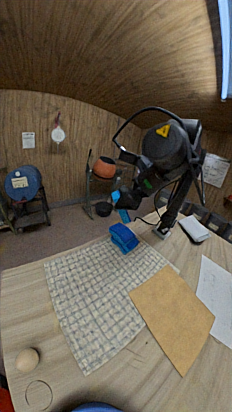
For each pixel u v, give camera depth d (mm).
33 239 1114
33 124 972
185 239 449
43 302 148
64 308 150
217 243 414
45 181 1596
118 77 606
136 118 1721
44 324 102
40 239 1152
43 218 1147
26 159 1187
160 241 428
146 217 621
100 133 1773
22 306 116
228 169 991
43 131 1135
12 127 786
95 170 1557
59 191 1885
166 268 286
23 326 78
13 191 822
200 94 474
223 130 818
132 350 80
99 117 1551
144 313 156
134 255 340
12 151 969
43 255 953
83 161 1898
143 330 121
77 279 230
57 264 257
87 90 877
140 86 709
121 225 383
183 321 121
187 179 300
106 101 1185
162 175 165
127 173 2920
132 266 296
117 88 818
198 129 98
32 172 960
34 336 70
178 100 748
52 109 1008
